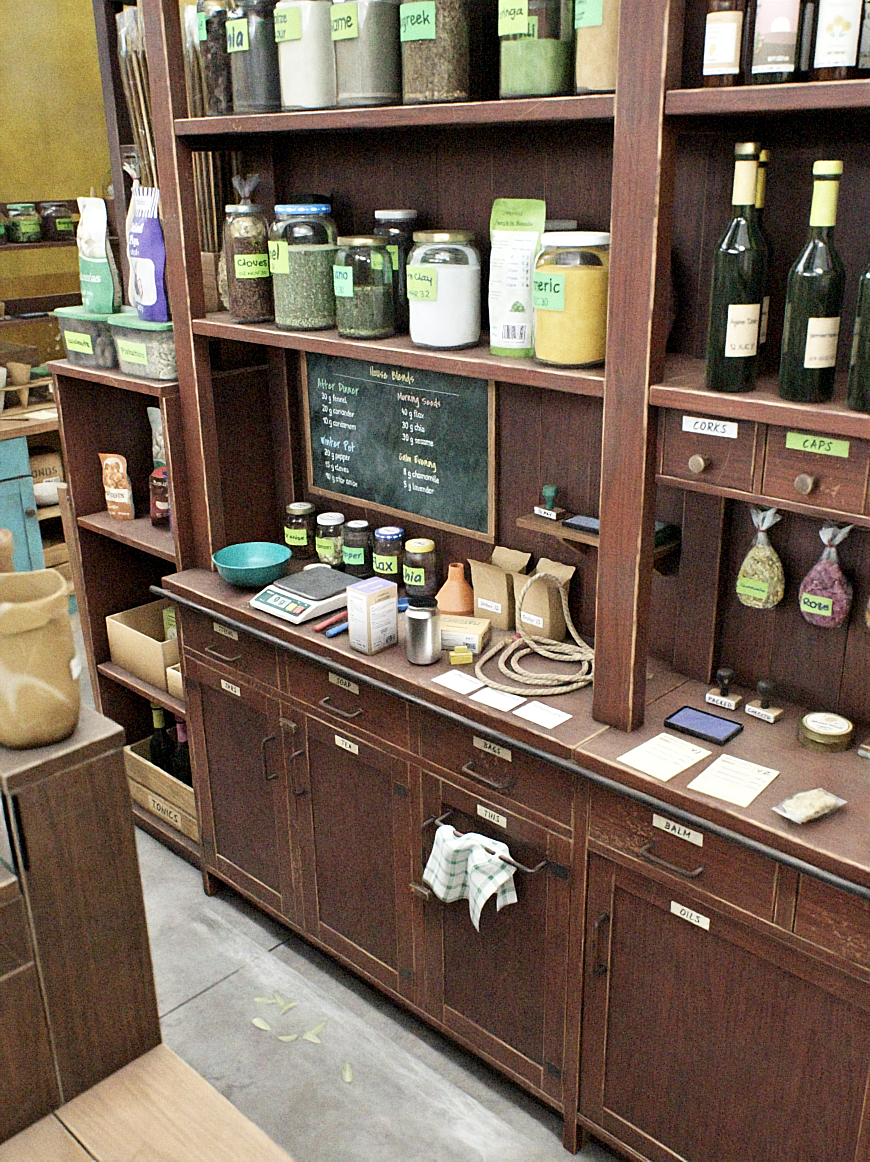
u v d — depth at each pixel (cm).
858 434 147.4
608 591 183.3
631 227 162.1
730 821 166.1
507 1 168.6
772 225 177.1
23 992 111.4
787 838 159.9
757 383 167.8
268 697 249.2
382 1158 217.6
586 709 197.2
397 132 226.0
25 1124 115.5
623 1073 202.7
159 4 222.5
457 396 232.9
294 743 246.9
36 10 715.7
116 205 308.7
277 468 278.8
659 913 185.9
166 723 336.0
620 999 198.0
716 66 149.8
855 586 183.8
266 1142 113.8
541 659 217.0
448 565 250.1
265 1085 235.2
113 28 291.7
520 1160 216.7
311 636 229.1
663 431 171.5
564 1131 217.5
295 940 278.7
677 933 184.3
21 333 759.2
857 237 168.4
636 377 168.4
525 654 218.6
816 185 146.7
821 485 155.9
